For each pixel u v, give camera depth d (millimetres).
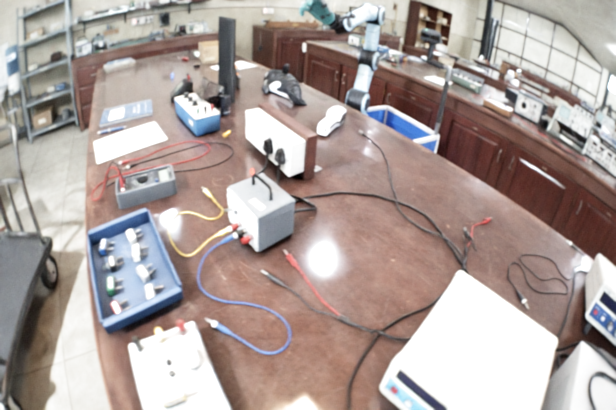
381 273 627
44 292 1228
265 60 4871
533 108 1980
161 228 653
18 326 749
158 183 725
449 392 314
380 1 6706
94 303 444
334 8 5942
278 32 4516
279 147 863
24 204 1777
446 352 367
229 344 454
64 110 3034
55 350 984
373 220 776
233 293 543
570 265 662
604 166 1499
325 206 804
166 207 718
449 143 2306
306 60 3551
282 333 488
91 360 1047
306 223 739
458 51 10388
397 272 633
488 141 2019
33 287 965
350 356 464
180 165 891
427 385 327
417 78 2416
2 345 600
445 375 337
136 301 475
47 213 1783
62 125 3187
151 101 1358
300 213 768
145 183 723
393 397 391
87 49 2813
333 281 598
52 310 1163
